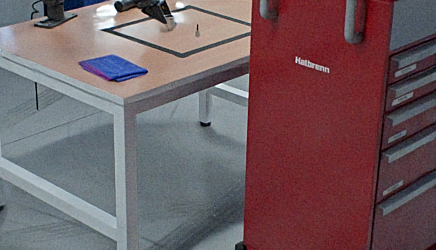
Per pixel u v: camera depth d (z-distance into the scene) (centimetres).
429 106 267.8
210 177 387.8
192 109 455.0
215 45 326.6
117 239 304.5
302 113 273.5
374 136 257.2
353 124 261.3
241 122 441.4
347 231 274.4
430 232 299.6
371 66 251.1
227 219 355.5
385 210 266.9
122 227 300.6
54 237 340.8
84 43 326.0
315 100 268.6
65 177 385.3
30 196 369.5
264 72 279.6
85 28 341.7
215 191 376.4
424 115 272.8
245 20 354.5
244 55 317.5
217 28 344.7
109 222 306.9
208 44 327.5
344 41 255.1
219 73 310.7
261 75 280.8
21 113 446.5
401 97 259.5
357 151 263.0
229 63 311.5
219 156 406.6
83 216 314.7
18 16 510.4
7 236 340.8
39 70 306.1
